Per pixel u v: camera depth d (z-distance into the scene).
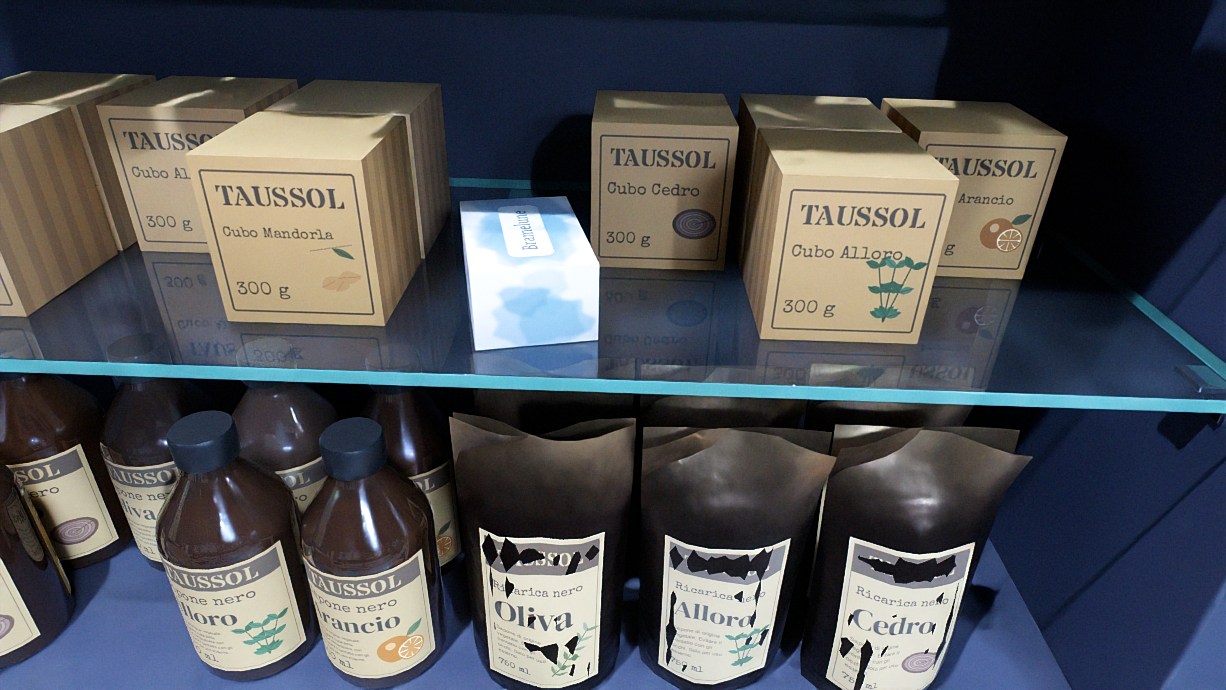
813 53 0.561
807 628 0.498
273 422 0.523
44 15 0.558
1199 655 0.419
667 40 0.558
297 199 0.365
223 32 0.561
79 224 0.433
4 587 0.486
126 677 0.505
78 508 0.559
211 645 0.485
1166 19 0.449
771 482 0.430
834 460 0.415
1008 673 0.526
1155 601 0.442
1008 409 0.616
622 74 0.571
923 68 0.564
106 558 0.589
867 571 0.452
